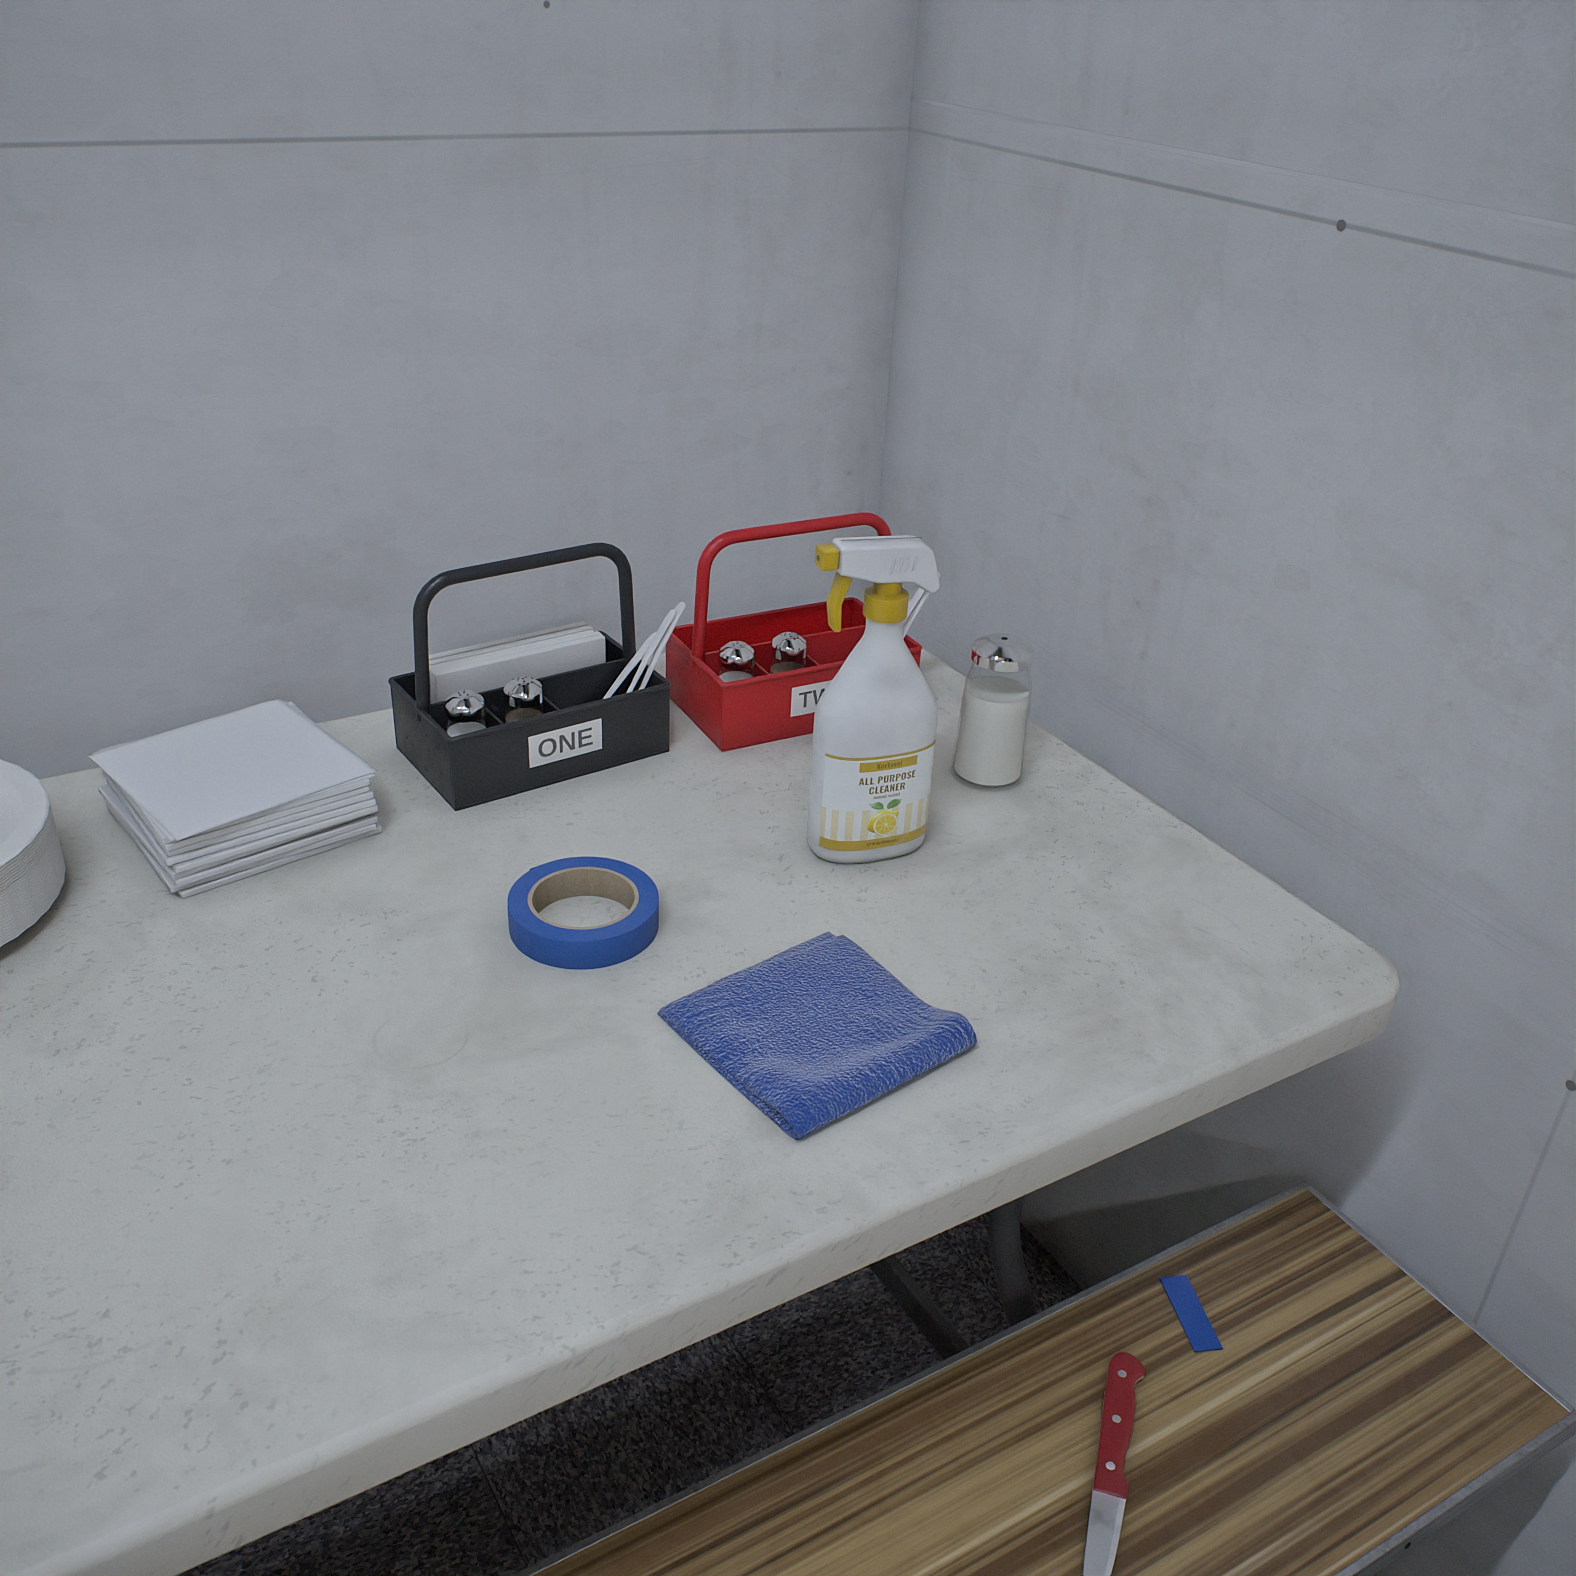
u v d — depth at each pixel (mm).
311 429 1388
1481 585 1106
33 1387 748
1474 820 1157
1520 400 1047
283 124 1259
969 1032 1002
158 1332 780
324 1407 746
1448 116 1046
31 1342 771
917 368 1650
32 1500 695
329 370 1372
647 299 1503
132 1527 687
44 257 1213
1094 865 1220
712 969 1074
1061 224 1403
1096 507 1449
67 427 1279
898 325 1662
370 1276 818
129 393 1293
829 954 1084
